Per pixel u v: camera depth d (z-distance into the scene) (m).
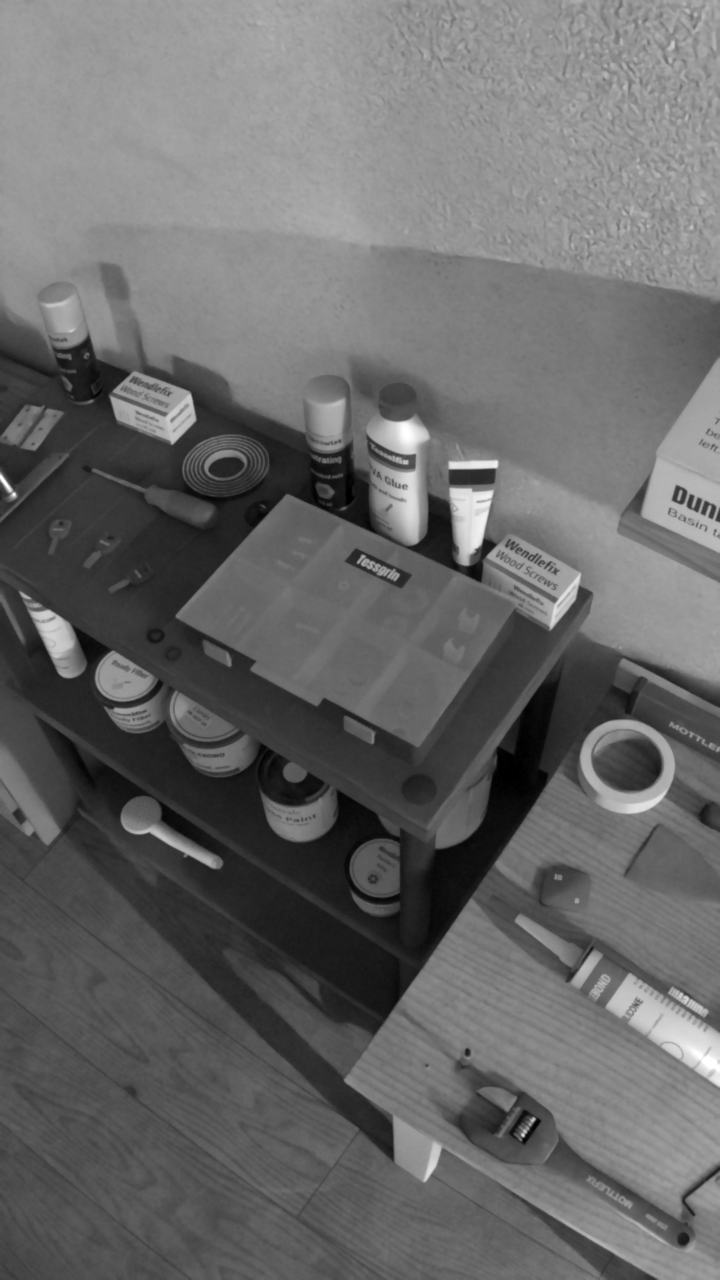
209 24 0.857
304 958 1.745
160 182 1.063
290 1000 1.802
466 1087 0.939
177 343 1.274
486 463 0.990
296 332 1.125
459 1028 0.972
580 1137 0.906
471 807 1.319
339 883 1.368
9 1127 1.673
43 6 0.948
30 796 1.851
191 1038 1.765
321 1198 1.603
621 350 0.880
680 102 0.672
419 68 0.777
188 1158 1.645
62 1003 1.804
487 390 1.019
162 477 1.220
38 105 1.075
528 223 0.836
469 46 0.735
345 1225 1.577
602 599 1.151
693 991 0.981
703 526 0.693
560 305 0.883
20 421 1.288
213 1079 1.723
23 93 1.073
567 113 0.733
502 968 1.005
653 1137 0.902
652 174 0.731
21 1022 1.783
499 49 0.723
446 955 1.015
